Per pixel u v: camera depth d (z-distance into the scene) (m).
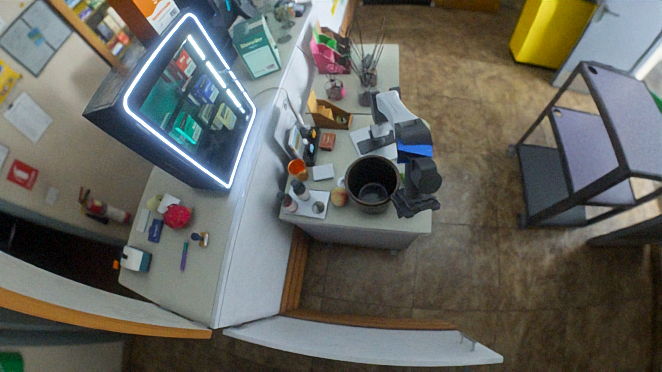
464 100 2.050
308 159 1.116
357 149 1.134
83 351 1.131
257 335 0.752
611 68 0.745
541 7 1.451
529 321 1.263
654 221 0.739
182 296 0.734
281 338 0.767
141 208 0.925
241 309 0.846
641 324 0.938
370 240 1.411
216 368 1.480
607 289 1.165
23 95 0.763
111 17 1.294
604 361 0.950
